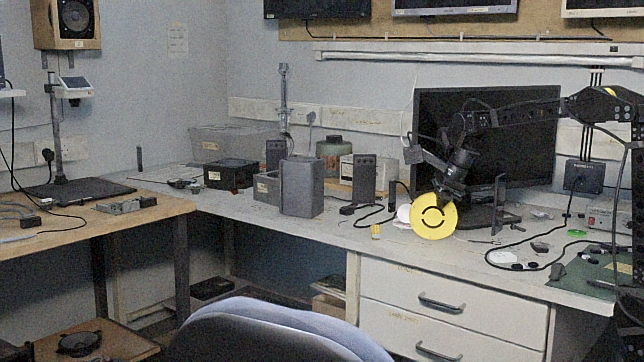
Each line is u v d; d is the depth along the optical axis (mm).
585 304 1240
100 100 2319
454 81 2110
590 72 1818
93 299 2422
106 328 2253
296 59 2536
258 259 2890
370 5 2109
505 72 1992
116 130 2393
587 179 1848
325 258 2623
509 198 2017
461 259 1456
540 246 1520
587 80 1839
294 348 700
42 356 2047
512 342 1396
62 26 2005
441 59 2064
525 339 1364
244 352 741
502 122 1376
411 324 1552
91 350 2064
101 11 2269
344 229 1684
